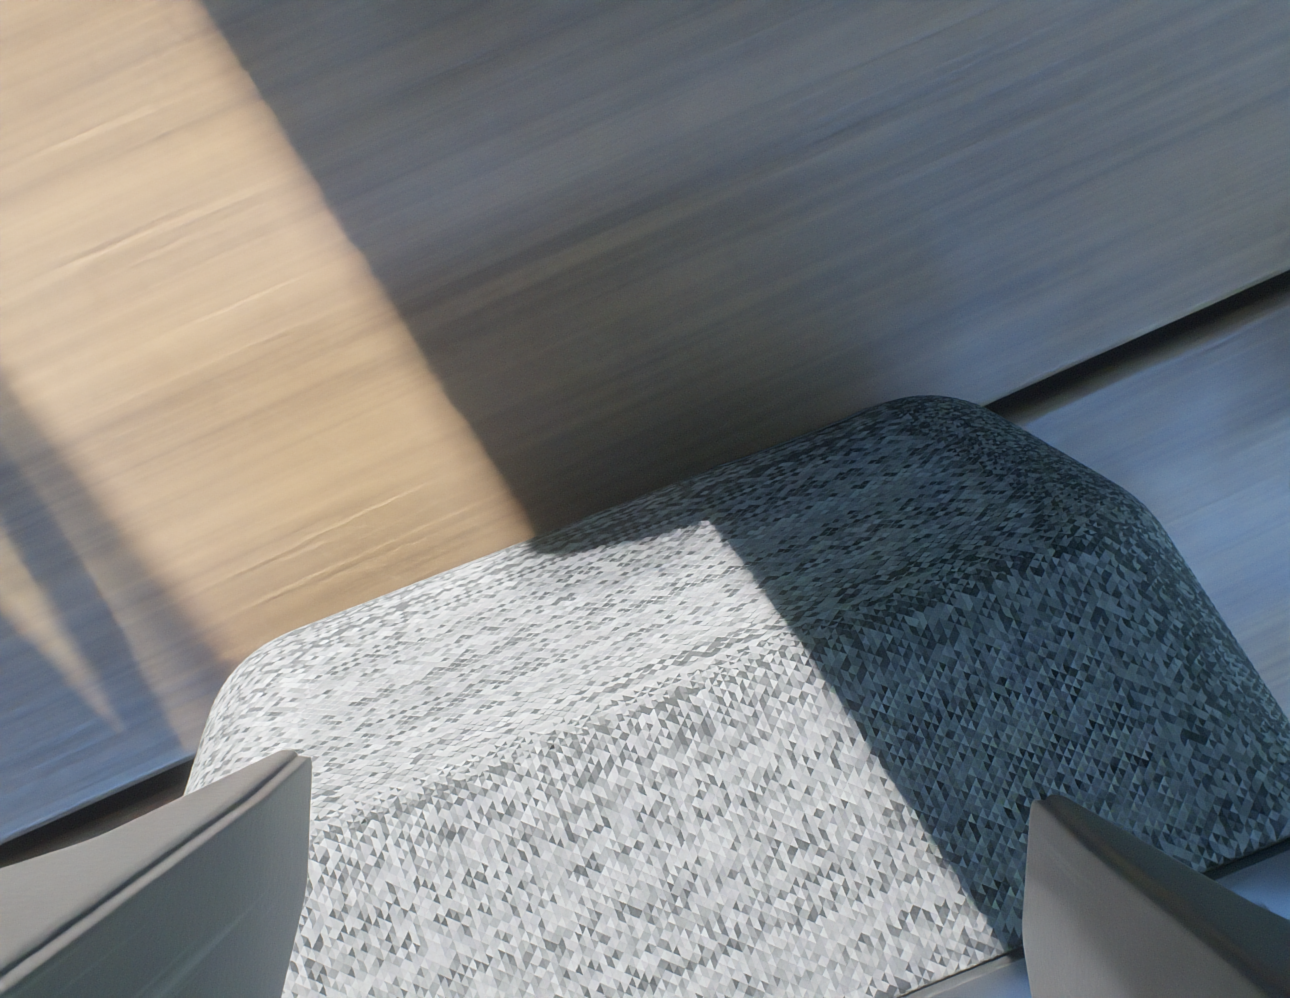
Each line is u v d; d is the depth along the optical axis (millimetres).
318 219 204
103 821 235
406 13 195
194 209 200
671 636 183
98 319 203
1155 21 216
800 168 214
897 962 169
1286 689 271
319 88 197
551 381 220
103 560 217
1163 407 242
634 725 177
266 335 208
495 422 220
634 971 170
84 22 188
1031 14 212
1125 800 172
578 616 189
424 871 174
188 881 89
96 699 225
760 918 170
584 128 206
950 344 230
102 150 195
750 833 173
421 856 174
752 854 172
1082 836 104
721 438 229
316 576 224
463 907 172
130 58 191
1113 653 176
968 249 225
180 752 231
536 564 198
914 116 215
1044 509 183
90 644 221
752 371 225
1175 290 234
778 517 193
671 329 220
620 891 172
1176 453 246
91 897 78
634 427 225
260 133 198
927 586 180
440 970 171
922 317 227
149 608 221
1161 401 242
